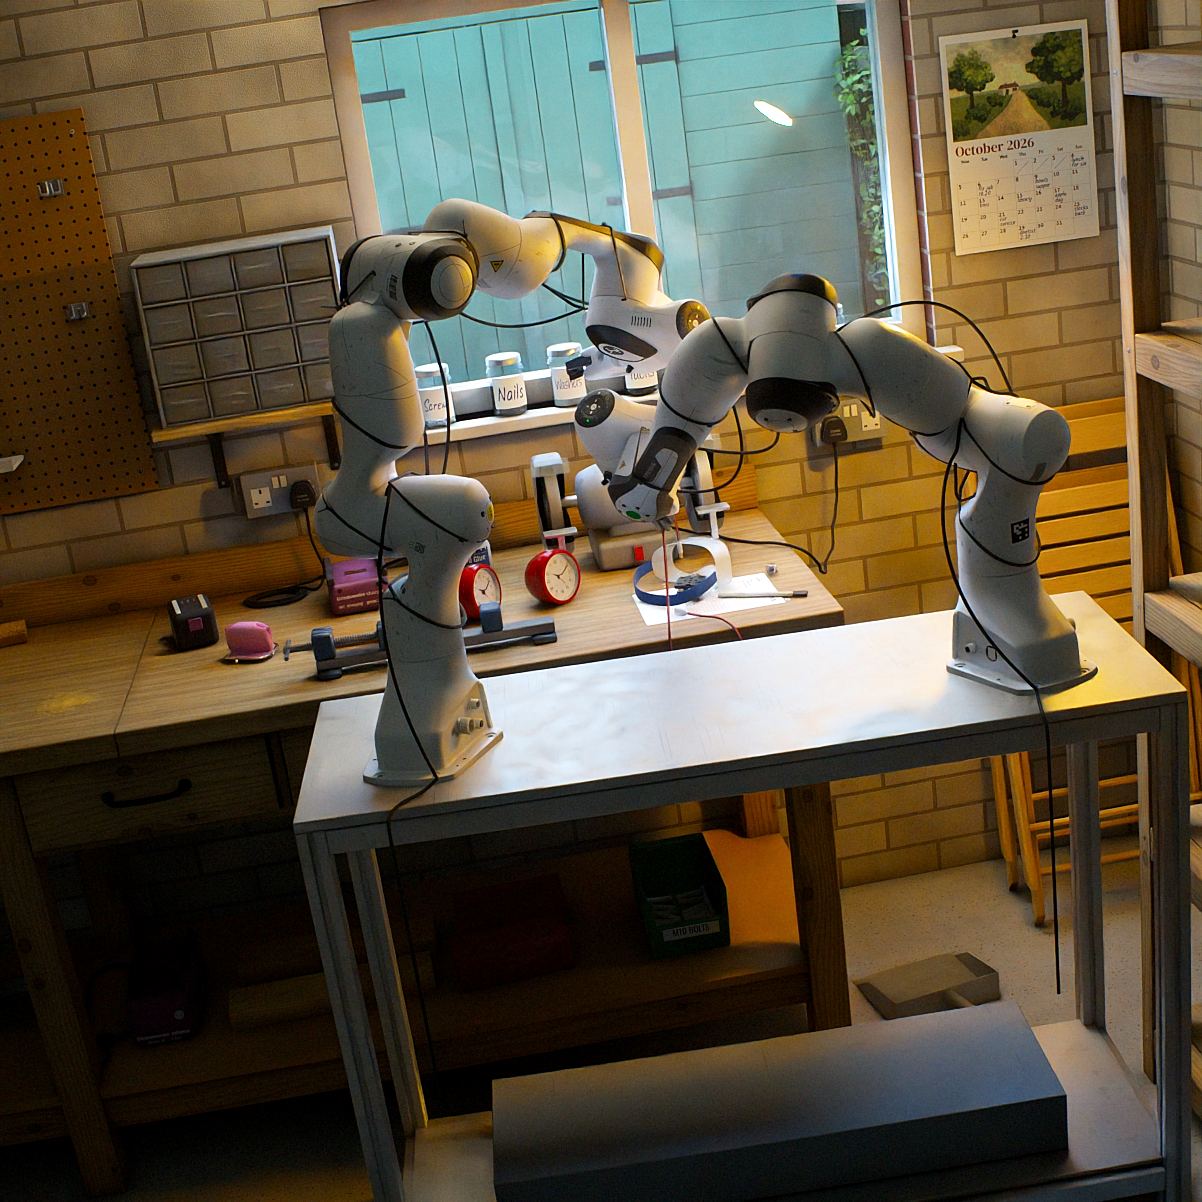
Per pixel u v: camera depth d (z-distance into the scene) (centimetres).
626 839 367.0
